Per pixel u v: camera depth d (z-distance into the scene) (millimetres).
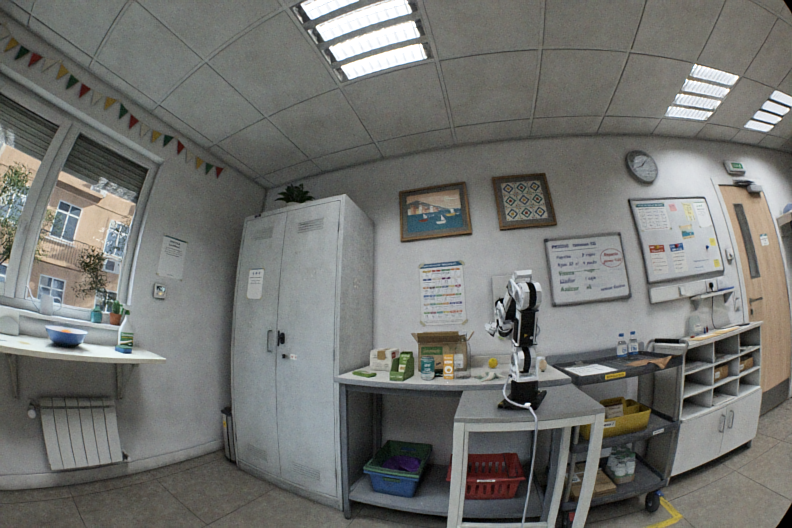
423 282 1776
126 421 961
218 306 1909
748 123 674
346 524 957
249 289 1662
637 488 606
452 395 1048
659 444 801
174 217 1564
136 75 943
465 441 875
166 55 904
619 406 879
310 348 1395
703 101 821
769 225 695
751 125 667
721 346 766
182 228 1632
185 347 1548
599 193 1475
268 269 1640
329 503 1119
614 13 631
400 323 1763
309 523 930
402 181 2033
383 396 1668
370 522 985
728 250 919
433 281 1754
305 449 1247
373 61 1257
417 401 1586
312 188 2343
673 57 677
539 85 1250
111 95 947
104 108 918
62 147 743
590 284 1375
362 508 1118
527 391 703
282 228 1684
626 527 490
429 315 1707
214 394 1700
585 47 901
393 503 982
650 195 1311
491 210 1736
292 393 1363
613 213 1410
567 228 1518
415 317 1739
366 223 1857
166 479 948
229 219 2095
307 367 1372
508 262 1615
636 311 1216
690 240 1109
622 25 672
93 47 608
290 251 1609
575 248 1462
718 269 957
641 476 674
